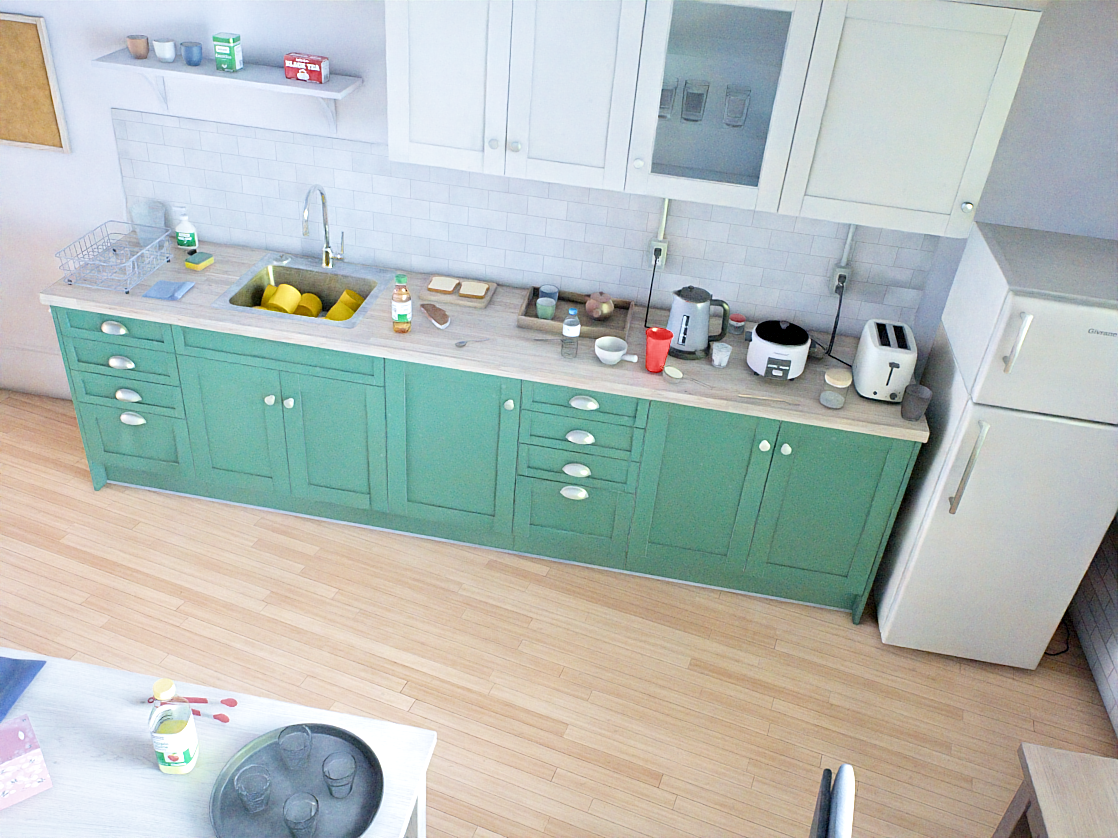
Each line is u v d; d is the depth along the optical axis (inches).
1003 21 105.61
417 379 132.72
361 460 142.19
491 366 127.35
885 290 137.81
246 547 146.20
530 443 135.01
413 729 85.00
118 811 76.14
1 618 130.45
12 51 139.94
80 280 135.50
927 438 122.27
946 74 109.73
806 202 120.02
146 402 143.08
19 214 155.51
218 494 153.82
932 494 125.77
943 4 105.69
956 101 111.09
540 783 115.72
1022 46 106.62
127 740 81.66
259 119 139.91
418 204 142.69
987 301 115.43
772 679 132.63
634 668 132.25
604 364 129.58
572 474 135.39
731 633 139.38
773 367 127.22
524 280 146.53
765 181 119.45
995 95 109.77
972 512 123.28
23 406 172.31
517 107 119.63
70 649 126.96
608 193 136.91
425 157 125.16
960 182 115.84
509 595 142.18
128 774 78.96
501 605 140.31
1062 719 130.87
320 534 150.07
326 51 132.92
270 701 86.27
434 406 134.70
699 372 129.87
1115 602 135.22
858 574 137.81
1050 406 113.53
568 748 120.29
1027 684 135.75
